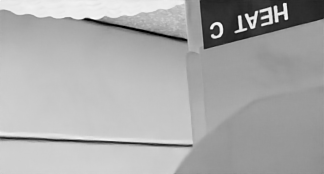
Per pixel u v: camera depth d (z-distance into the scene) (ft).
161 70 2.077
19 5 1.489
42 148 1.706
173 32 2.113
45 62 1.758
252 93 0.829
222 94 0.854
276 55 0.814
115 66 1.938
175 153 2.061
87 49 1.871
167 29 2.075
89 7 1.537
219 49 0.863
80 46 1.854
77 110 1.809
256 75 0.828
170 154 2.044
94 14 1.579
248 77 0.834
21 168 1.651
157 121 2.027
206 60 0.873
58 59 1.791
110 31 1.947
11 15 1.704
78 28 1.860
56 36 1.799
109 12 1.579
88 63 1.865
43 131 1.717
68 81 1.803
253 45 0.834
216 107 0.858
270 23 0.820
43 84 1.741
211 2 0.873
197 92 0.880
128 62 1.979
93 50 1.887
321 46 0.781
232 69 0.849
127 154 1.915
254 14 0.834
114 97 1.915
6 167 1.621
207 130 0.864
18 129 1.663
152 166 1.980
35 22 1.756
